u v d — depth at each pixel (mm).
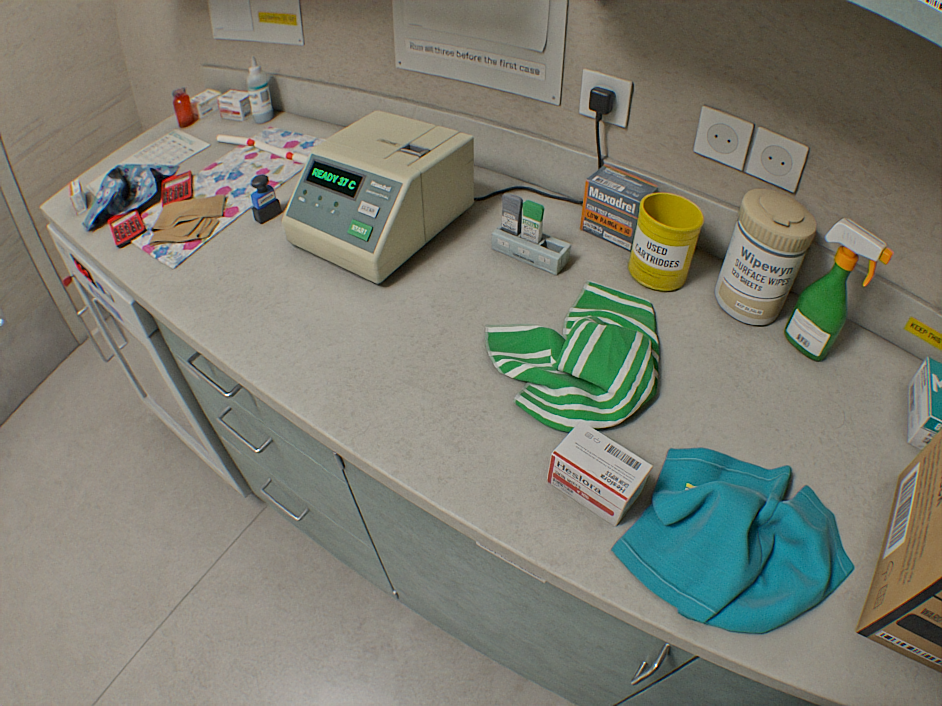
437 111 1054
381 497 803
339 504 974
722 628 526
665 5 703
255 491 1450
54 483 1534
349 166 834
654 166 905
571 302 845
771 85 695
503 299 847
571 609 697
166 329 960
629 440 689
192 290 857
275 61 1216
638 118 862
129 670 1163
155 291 857
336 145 867
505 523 616
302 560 1465
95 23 1392
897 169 647
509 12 840
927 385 664
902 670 456
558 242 884
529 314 827
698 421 707
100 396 1800
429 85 1042
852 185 713
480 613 954
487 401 726
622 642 689
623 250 930
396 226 816
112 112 1674
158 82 1567
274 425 891
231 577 1409
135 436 1697
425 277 876
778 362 775
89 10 1335
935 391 651
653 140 873
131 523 1481
